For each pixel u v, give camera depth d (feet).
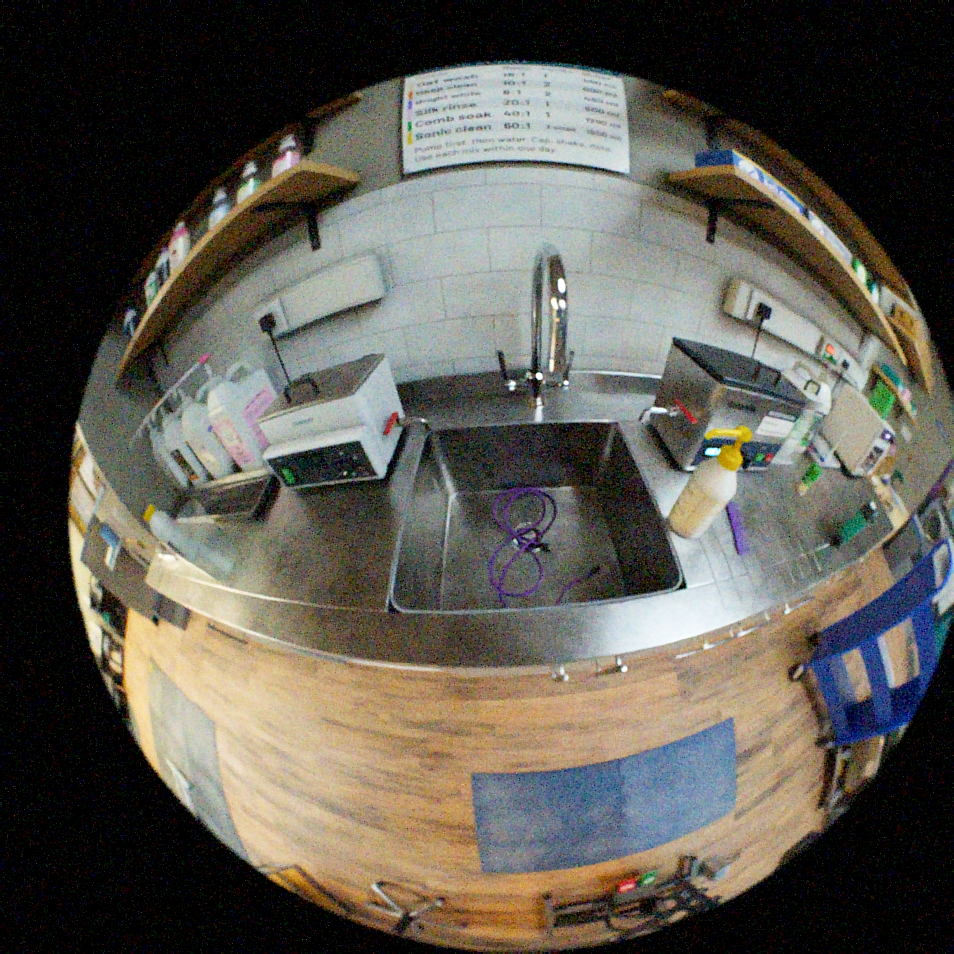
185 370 1.076
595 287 1.434
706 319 1.516
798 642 2.954
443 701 3.092
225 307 0.895
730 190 0.400
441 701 3.091
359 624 1.027
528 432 1.914
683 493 1.182
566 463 2.161
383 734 2.690
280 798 1.345
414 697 3.099
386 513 1.401
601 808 1.975
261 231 0.533
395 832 1.599
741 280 1.148
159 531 0.769
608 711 2.949
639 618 1.037
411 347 1.724
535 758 2.590
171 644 2.369
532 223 1.067
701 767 2.094
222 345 1.149
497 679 3.312
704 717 2.640
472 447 1.985
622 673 3.273
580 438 1.974
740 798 1.437
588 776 2.342
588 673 3.318
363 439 1.255
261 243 0.652
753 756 1.918
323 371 1.392
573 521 2.153
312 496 1.496
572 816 1.936
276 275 0.938
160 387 0.967
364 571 1.189
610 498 2.055
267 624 0.964
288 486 1.443
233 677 2.635
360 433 1.237
